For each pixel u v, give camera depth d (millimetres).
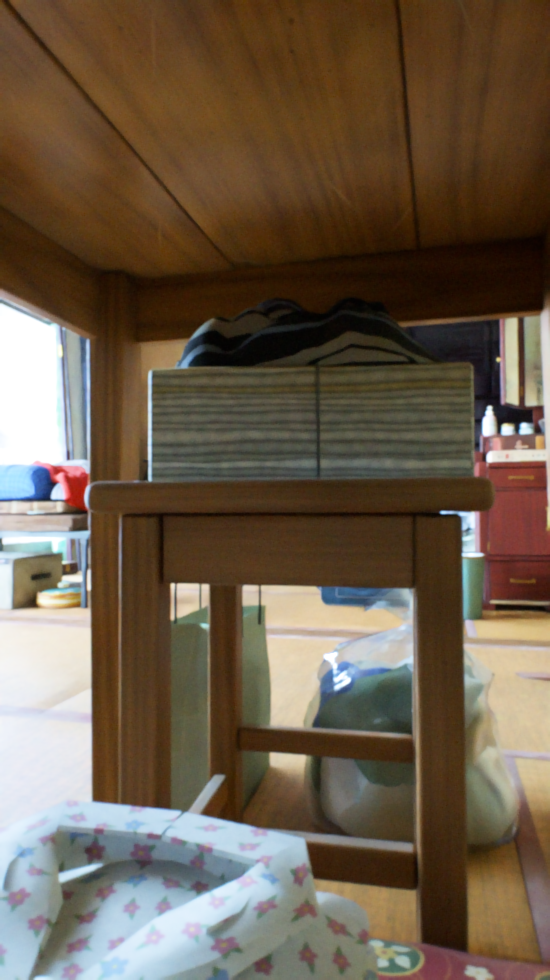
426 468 445
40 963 204
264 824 820
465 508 378
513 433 2796
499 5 334
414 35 355
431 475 444
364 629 2136
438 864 390
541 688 1431
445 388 445
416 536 400
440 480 381
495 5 334
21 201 543
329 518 418
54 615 2447
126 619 437
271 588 3256
